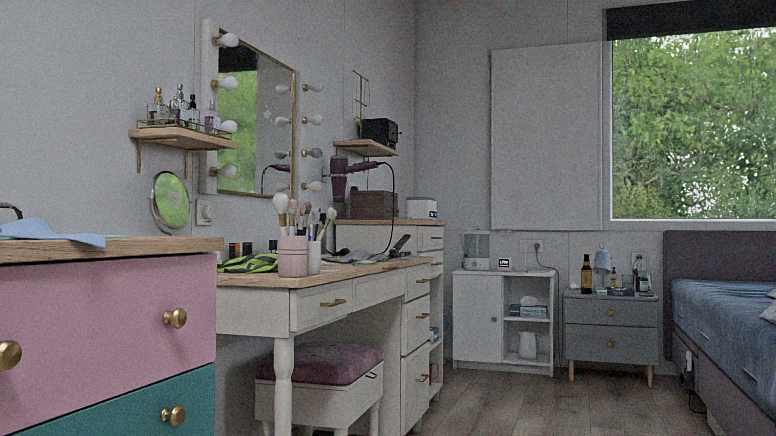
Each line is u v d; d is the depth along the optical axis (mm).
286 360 1420
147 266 947
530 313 3736
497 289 3711
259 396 1905
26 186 1273
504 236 4017
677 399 3148
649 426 2710
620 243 3793
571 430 2648
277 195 1443
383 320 2303
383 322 2303
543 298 3901
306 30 2570
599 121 3816
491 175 4018
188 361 1046
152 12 1648
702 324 2659
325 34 2761
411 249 2707
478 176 4087
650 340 3345
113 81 1510
